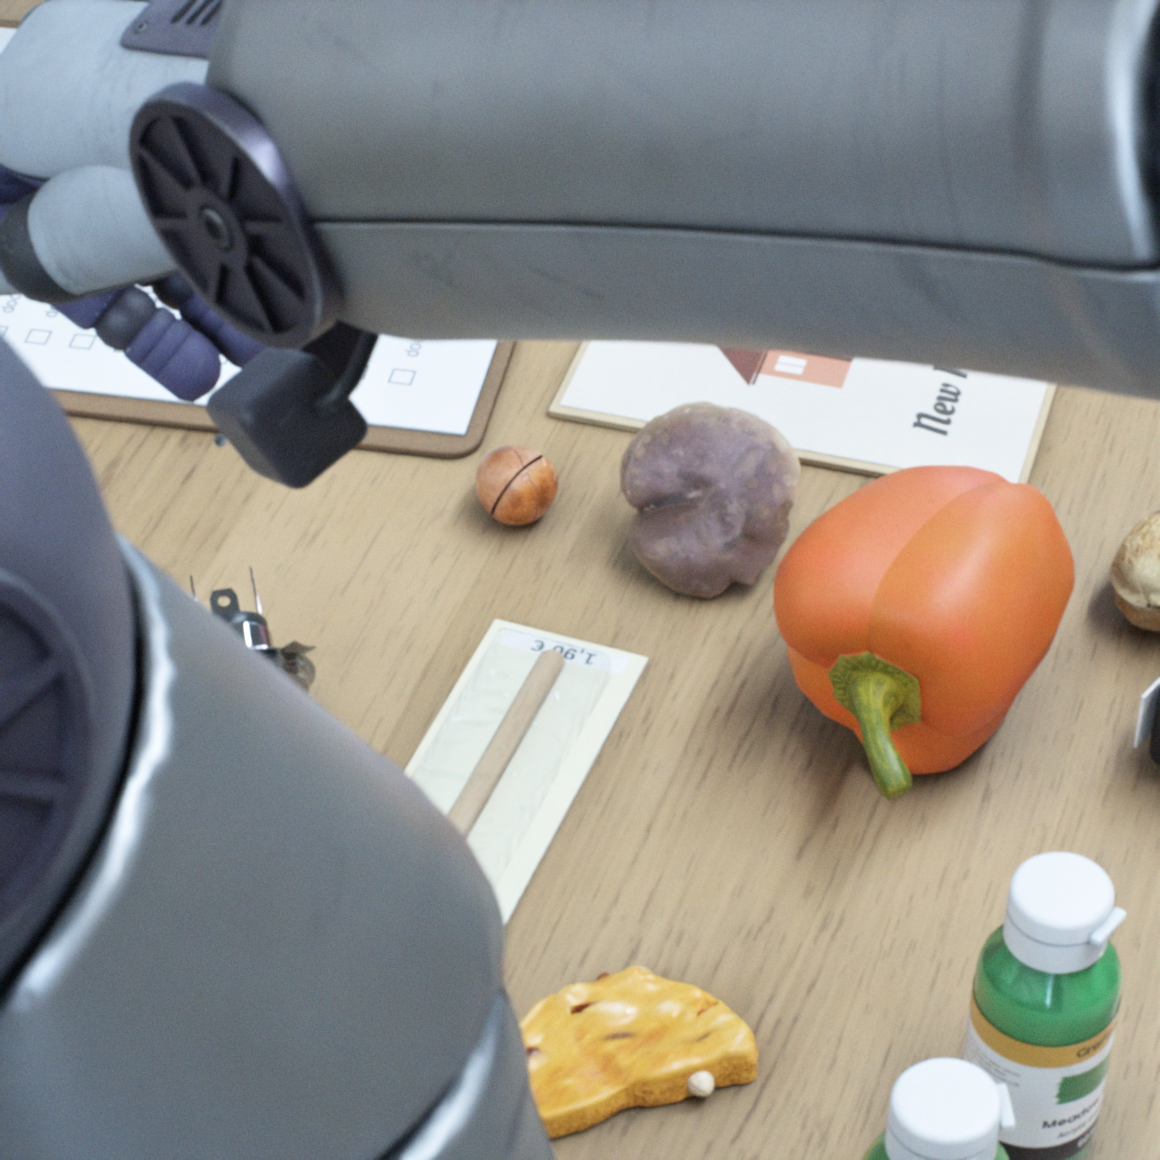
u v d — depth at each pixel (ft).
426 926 1.180
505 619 3.116
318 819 1.133
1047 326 1.152
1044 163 1.093
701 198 1.269
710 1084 2.648
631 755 2.974
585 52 1.314
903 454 3.284
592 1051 2.675
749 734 2.994
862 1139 2.631
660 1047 2.659
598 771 2.959
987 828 2.899
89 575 1.003
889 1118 2.277
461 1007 1.191
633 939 2.802
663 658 3.073
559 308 1.418
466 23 1.383
